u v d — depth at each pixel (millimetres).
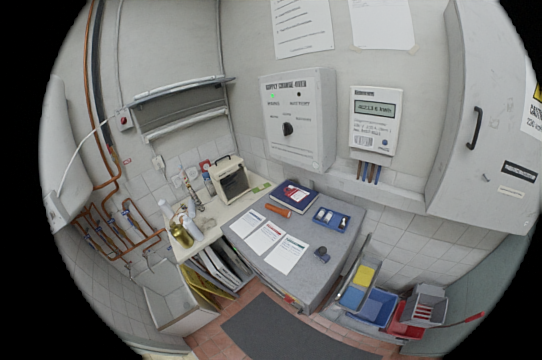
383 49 348
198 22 648
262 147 969
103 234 306
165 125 693
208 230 656
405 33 274
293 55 559
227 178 879
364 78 434
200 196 919
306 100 473
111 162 438
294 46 536
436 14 170
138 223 587
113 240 388
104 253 269
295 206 644
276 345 465
